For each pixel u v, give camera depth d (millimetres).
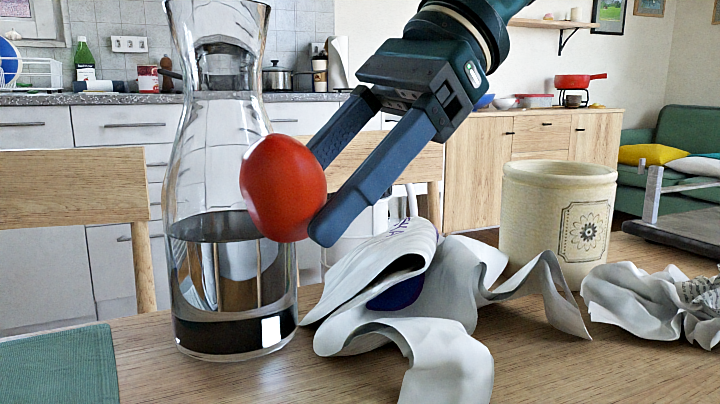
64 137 1743
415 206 1583
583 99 3536
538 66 3308
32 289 1796
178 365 363
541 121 2863
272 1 2506
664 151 3154
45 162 767
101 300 1901
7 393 326
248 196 282
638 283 432
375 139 1077
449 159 2648
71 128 1747
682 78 3751
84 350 378
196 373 353
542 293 446
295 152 272
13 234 1737
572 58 3418
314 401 321
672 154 3148
